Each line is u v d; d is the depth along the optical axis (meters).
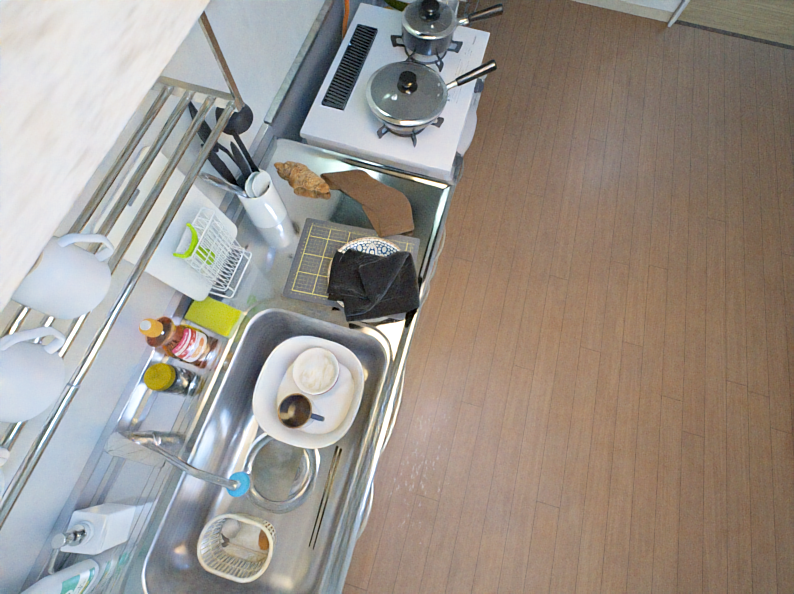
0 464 0.378
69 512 0.749
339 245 1.007
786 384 1.733
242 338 0.923
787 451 1.636
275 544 0.917
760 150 2.176
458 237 1.926
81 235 0.419
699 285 1.882
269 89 1.069
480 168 2.071
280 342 1.098
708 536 1.519
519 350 1.744
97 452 0.786
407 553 1.466
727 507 1.556
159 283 0.847
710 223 2.003
